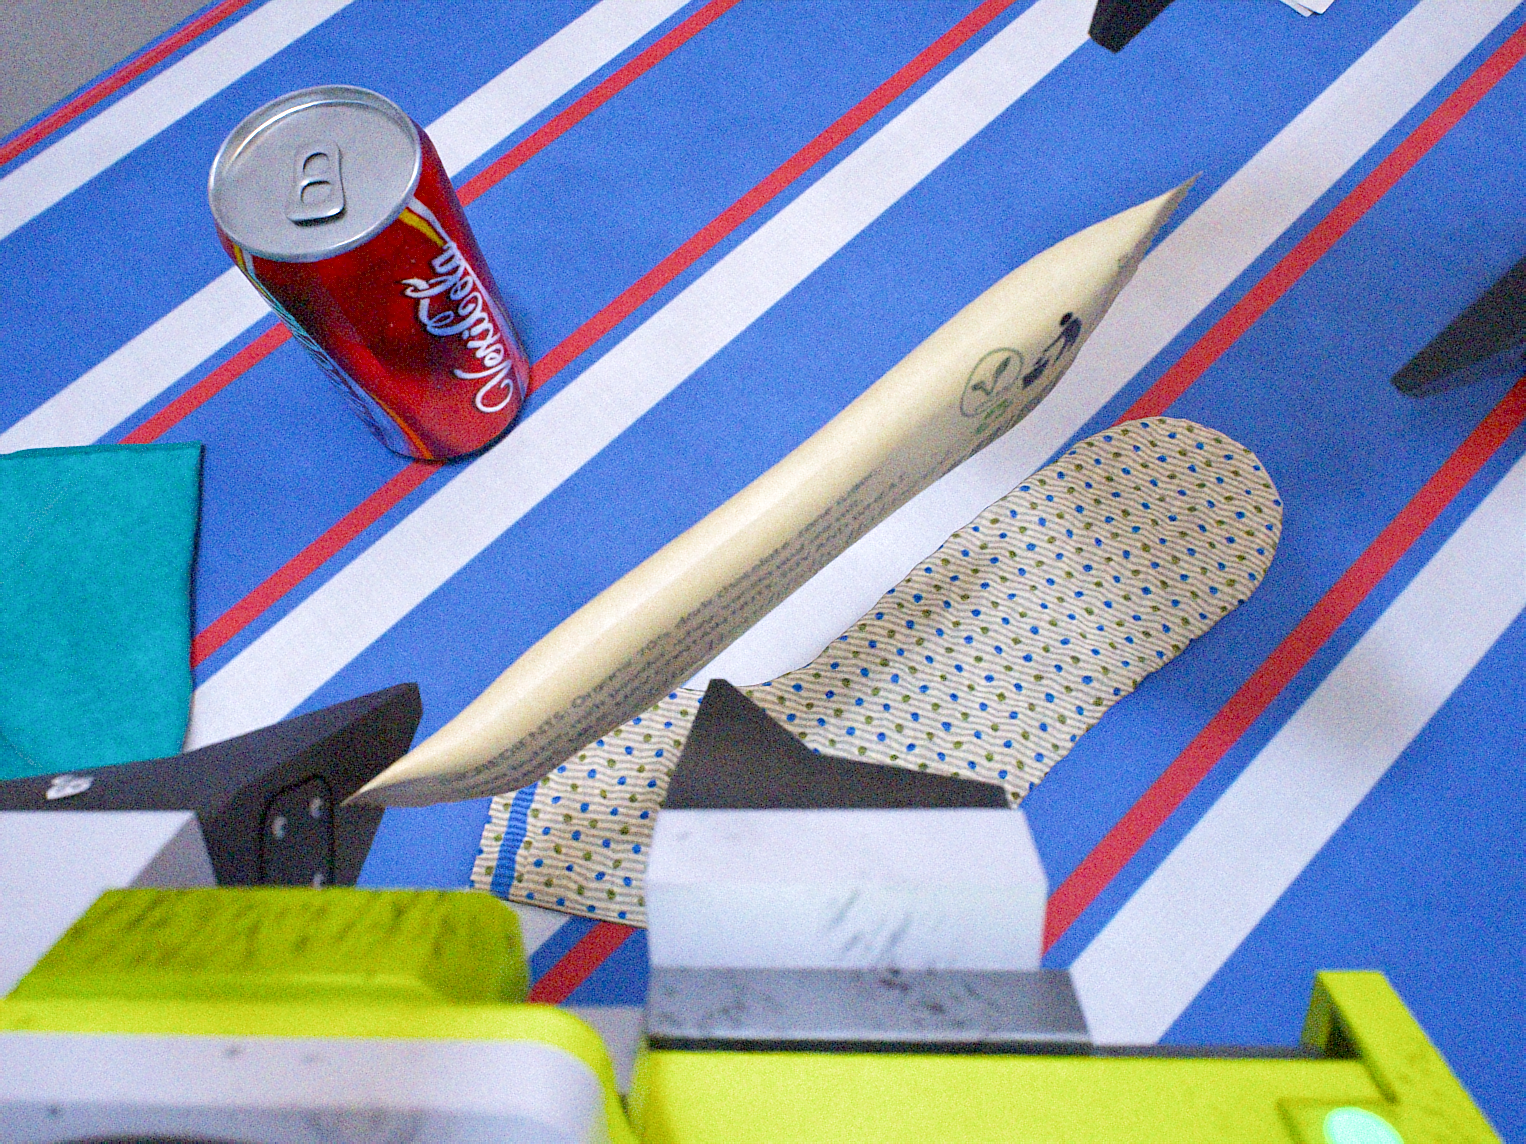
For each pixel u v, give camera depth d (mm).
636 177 421
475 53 453
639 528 362
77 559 358
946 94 425
